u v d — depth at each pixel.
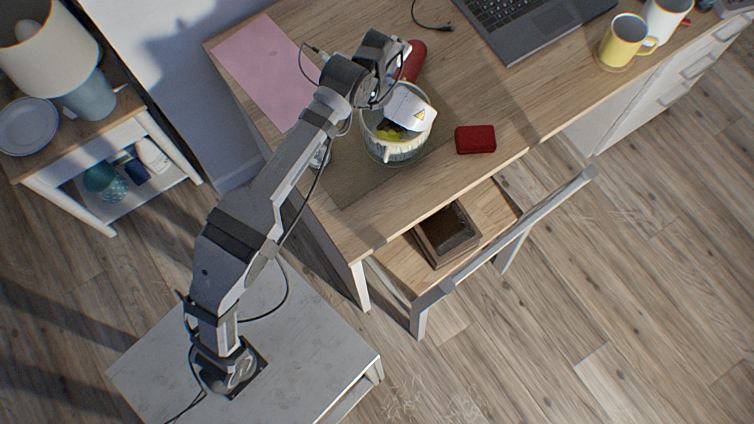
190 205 1.985
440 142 1.219
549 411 1.730
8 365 1.815
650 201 1.948
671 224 1.919
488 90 1.263
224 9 1.302
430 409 1.741
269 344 1.054
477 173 1.197
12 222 1.980
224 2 1.284
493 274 1.877
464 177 1.195
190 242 1.939
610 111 1.737
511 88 1.263
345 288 1.873
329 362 1.041
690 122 2.045
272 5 1.383
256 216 0.712
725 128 2.043
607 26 1.312
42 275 1.913
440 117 1.239
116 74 1.525
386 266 1.433
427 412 1.739
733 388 1.737
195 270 0.729
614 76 1.267
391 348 1.806
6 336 1.846
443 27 1.309
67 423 1.751
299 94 1.269
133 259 1.924
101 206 1.884
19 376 1.802
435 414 1.736
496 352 1.793
